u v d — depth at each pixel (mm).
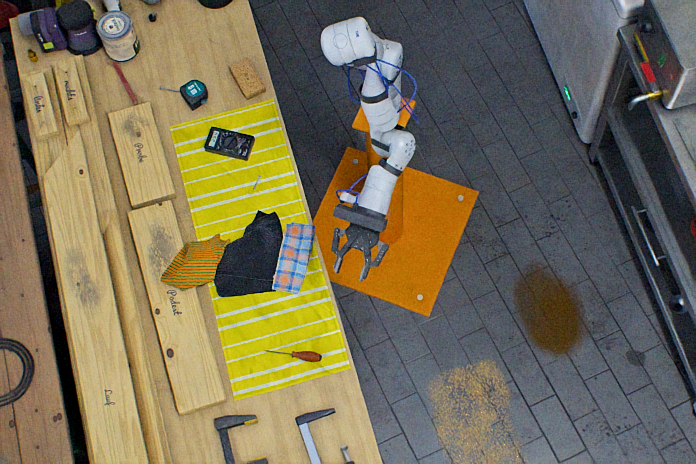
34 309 2959
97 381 2760
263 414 2798
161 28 3275
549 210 3886
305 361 2850
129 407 2731
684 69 2906
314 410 2799
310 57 4165
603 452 3540
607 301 3745
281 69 4147
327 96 4095
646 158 3464
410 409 3612
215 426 2789
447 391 3633
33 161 3656
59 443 2811
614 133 3523
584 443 3554
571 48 3774
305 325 2889
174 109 3162
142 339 2858
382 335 3716
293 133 4036
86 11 3141
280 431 2779
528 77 4106
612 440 3555
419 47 4170
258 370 2844
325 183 3951
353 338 3715
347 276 3791
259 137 3118
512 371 3655
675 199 3405
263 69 3209
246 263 2925
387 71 2857
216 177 3070
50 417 2839
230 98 3172
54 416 2840
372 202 2648
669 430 3563
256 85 3157
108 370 2770
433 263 3802
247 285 2927
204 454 2761
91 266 2885
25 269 3007
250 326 2892
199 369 2822
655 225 3378
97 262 2889
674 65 2948
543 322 3719
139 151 3080
